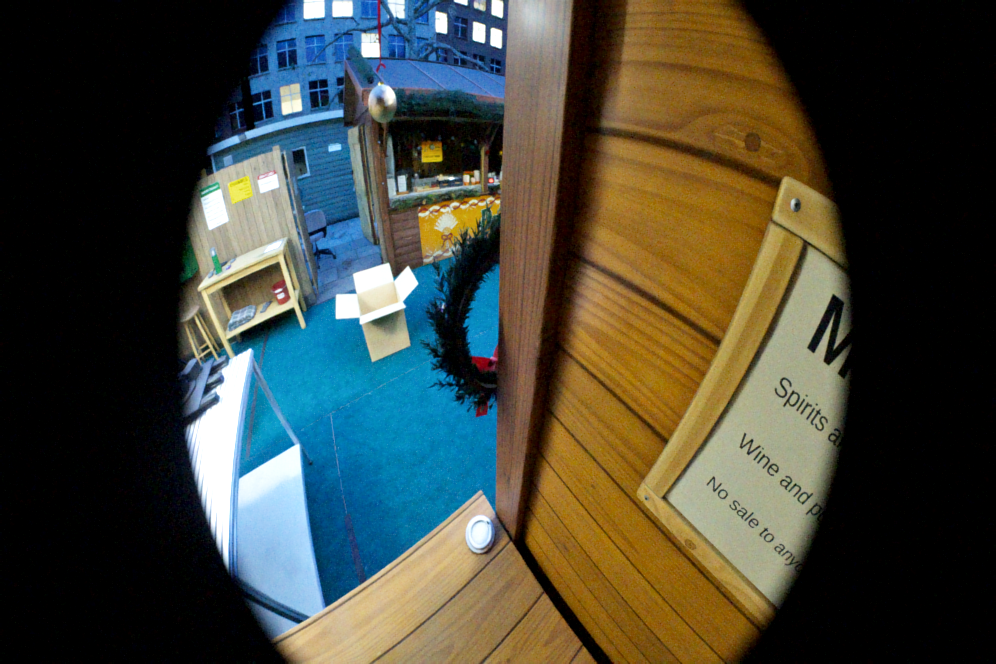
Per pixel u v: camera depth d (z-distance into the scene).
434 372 2.339
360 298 2.421
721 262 0.134
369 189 4.211
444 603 0.467
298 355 2.290
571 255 0.241
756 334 0.112
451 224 4.114
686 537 0.181
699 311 0.155
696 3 0.091
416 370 2.336
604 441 0.271
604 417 0.262
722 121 0.108
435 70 3.061
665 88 0.128
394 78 2.333
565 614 0.538
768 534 0.119
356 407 1.942
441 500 1.509
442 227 4.018
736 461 0.138
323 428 1.740
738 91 0.094
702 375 0.163
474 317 3.058
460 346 0.339
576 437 0.312
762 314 0.107
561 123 0.174
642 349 0.203
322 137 4.891
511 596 0.493
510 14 0.172
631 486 0.251
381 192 3.078
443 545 0.561
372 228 4.569
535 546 0.554
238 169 1.739
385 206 3.196
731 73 0.093
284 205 2.314
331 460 1.566
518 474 0.431
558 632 0.439
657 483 0.199
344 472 1.525
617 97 0.157
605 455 0.275
